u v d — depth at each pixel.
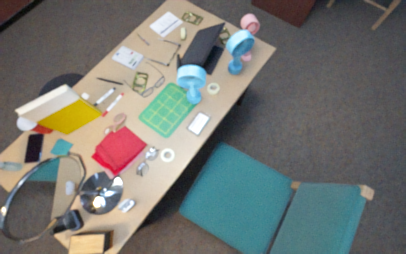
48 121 0.742
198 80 0.728
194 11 1.092
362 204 0.622
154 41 1.030
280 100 1.736
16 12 1.960
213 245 1.389
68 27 2.015
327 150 1.593
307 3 1.744
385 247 1.375
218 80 0.954
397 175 1.527
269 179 1.057
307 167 1.552
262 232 0.983
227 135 1.640
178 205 1.474
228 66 0.946
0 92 1.787
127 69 0.978
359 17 2.020
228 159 1.099
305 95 1.749
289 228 0.840
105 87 0.948
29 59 1.897
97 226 0.758
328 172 1.539
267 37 1.952
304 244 0.706
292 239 0.781
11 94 1.780
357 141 1.614
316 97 1.742
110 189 0.786
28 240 0.500
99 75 0.969
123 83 0.954
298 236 0.759
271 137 1.631
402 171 1.536
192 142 0.859
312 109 1.706
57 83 1.173
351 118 1.677
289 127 1.657
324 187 0.785
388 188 1.497
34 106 0.659
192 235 1.410
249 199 1.036
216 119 0.891
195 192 1.047
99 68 0.982
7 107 1.740
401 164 1.553
